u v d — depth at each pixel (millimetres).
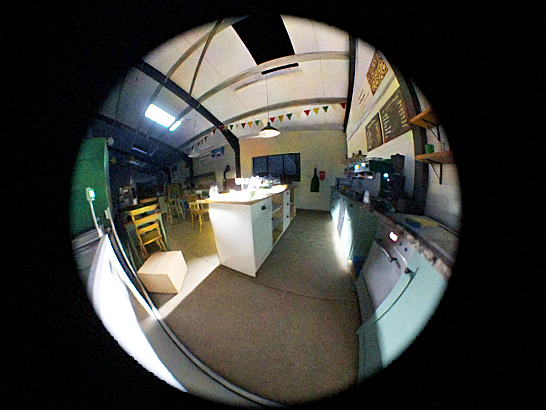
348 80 1285
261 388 197
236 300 945
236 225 1162
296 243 1989
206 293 986
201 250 1796
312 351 428
